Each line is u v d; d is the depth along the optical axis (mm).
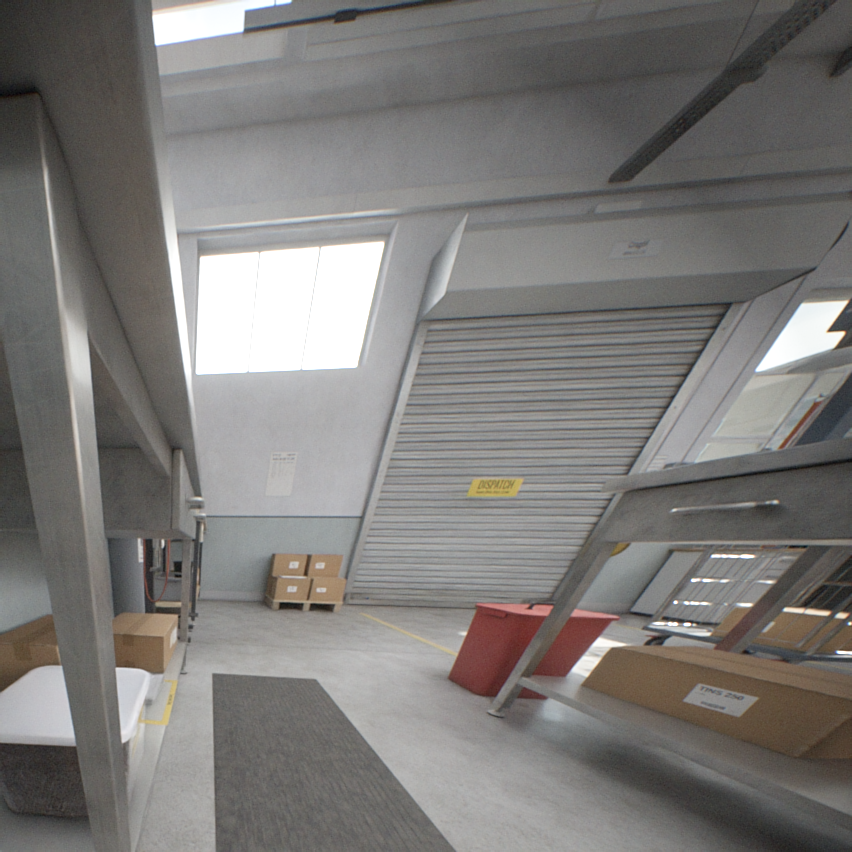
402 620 3039
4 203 142
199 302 2879
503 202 2345
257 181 2445
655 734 837
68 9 108
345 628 2696
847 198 1984
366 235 2577
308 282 2751
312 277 2735
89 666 257
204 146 2397
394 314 2692
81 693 271
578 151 2217
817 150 2083
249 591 3967
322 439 3155
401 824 762
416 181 2358
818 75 1988
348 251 2641
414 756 1034
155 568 2001
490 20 1355
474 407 2868
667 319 2490
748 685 804
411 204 2382
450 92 2143
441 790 889
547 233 2174
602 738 1151
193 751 1042
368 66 2015
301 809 802
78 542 210
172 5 1983
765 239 2081
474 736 1151
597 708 967
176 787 885
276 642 2264
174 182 2496
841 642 1618
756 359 2571
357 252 2638
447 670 1784
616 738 1153
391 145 2296
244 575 3880
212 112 2260
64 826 533
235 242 2653
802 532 637
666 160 2192
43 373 169
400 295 2637
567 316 2545
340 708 1339
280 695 1423
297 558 3430
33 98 127
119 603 1759
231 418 3163
